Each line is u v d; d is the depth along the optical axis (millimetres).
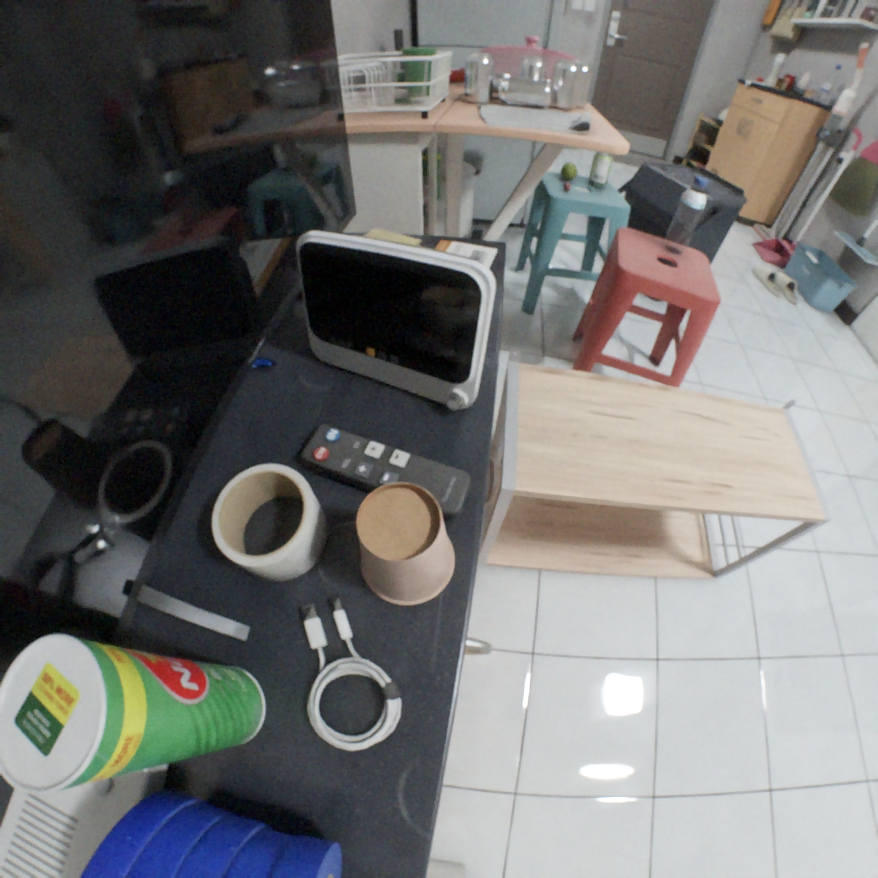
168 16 159
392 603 307
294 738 241
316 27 317
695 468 566
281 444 396
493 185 1599
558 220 1072
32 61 105
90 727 105
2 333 130
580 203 1016
